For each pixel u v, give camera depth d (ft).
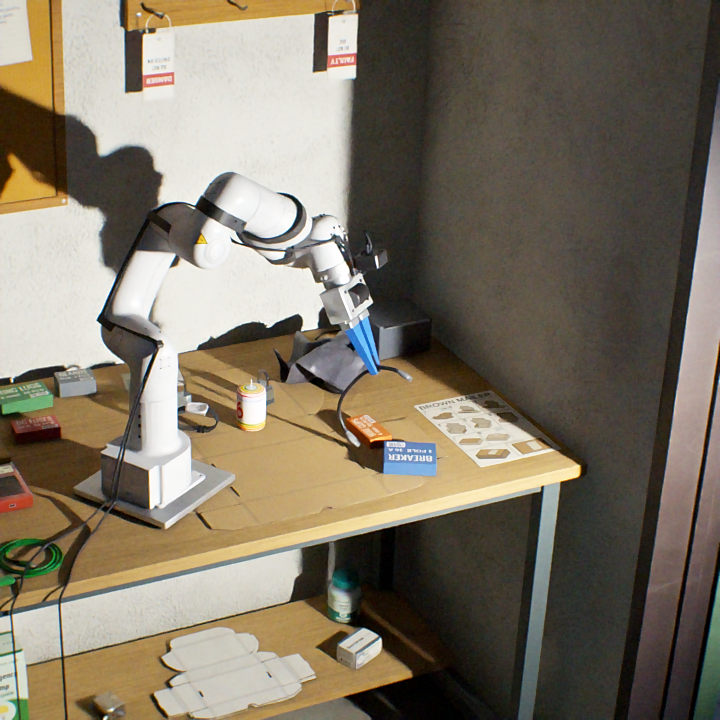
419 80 10.839
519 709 10.593
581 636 10.304
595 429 9.759
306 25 10.294
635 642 9.755
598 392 9.662
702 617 9.888
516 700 10.602
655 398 9.153
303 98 10.507
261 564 11.968
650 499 9.365
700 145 8.398
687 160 8.518
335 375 10.369
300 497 9.287
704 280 8.705
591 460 9.857
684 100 8.449
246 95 10.315
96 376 10.522
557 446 9.941
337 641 11.667
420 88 10.869
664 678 9.972
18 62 9.508
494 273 10.502
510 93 9.951
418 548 12.180
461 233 10.793
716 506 9.513
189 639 11.564
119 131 10.027
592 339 9.622
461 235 10.797
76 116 9.857
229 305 10.914
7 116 9.619
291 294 11.099
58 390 10.253
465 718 11.966
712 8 8.109
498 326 10.573
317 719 11.913
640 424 9.329
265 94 10.372
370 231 11.171
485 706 11.161
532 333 10.214
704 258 8.638
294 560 12.093
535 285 10.085
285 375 10.484
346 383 10.368
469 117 10.438
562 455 9.849
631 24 8.737
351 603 11.782
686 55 8.365
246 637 11.615
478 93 10.287
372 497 9.318
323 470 9.565
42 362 10.460
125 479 9.049
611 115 9.055
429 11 10.650
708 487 9.352
